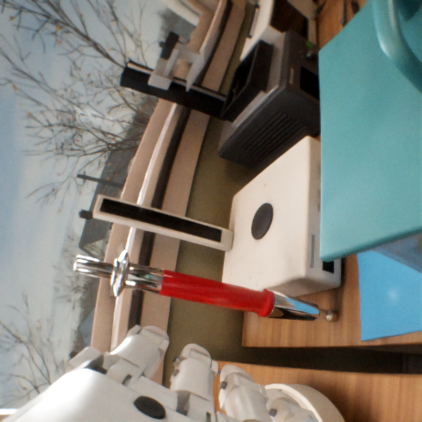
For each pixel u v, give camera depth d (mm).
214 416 64
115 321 489
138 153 576
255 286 438
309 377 285
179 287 272
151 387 55
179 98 502
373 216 102
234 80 519
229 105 467
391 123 99
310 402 216
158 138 608
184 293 277
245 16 789
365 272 365
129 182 560
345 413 238
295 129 487
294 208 390
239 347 615
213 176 636
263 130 495
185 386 75
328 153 131
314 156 396
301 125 476
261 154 567
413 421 184
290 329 475
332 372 262
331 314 385
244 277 474
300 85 412
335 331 392
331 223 121
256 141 528
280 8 517
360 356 821
